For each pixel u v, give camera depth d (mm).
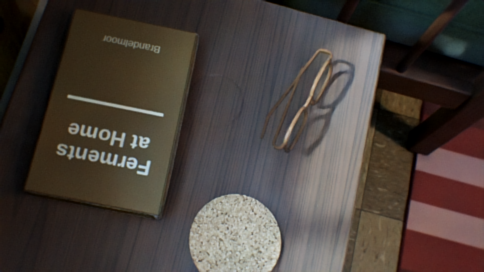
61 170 643
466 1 805
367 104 734
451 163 1322
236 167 692
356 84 740
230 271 651
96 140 657
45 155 646
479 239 1278
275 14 756
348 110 729
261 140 705
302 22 757
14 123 679
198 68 723
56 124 657
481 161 1331
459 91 1035
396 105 1355
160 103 677
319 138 714
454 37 965
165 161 658
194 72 721
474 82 1043
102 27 697
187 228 666
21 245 642
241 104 716
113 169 650
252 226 668
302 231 679
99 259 646
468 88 1038
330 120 722
